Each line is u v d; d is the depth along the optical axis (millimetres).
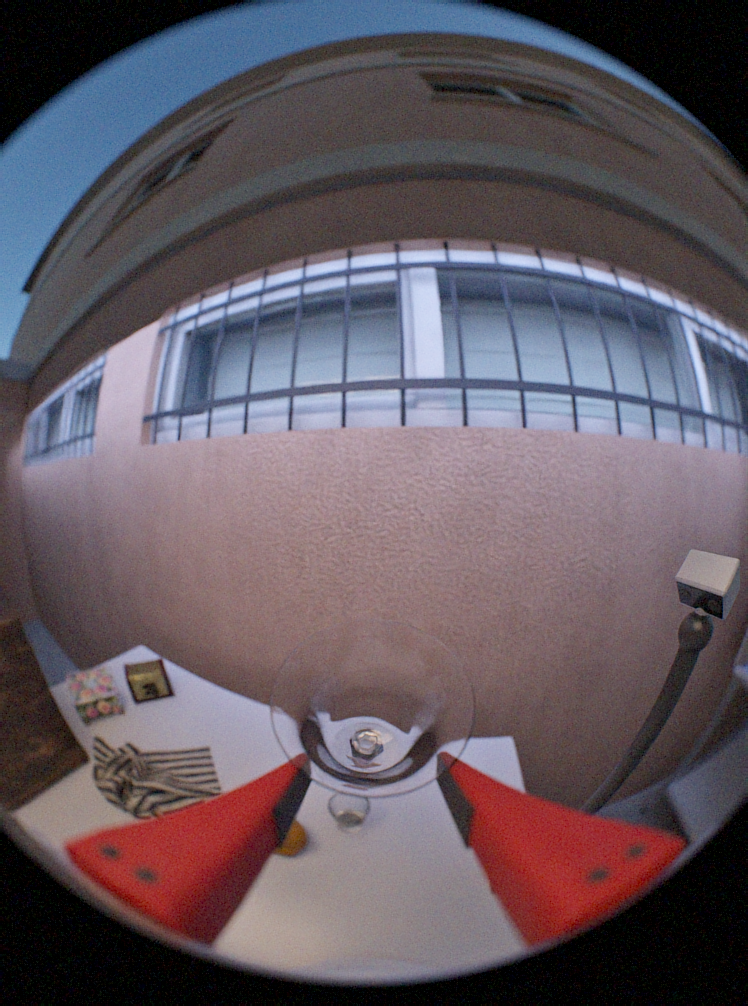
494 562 495
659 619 383
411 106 480
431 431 522
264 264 612
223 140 760
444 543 518
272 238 610
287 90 687
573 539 456
